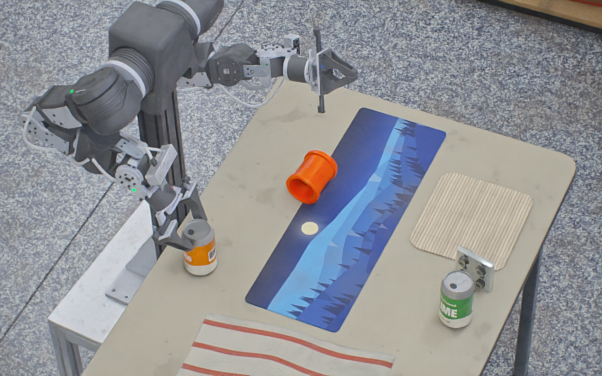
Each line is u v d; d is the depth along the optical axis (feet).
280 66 11.098
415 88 15.700
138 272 12.193
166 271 11.123
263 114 12.088
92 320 11.977
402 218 11.384
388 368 10.535
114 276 12.246
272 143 11.890
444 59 15.955
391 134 11.905
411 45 16.097
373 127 11.956
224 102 15.640
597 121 15.349
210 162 15.126
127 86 10.163
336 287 10.980
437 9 16.435
